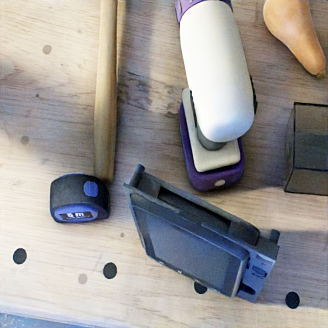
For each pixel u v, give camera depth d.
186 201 0.523
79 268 0.701
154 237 0.603
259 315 0.689
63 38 0.799
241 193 0.736
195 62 0.546
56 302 0.688
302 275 0.706
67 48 0.794
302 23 0.757
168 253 0.637
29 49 0.792
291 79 0.789
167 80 0.783
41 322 1.559
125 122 0.762
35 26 0.804
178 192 0.522
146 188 0.524
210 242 0.514
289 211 0.731
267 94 0.781
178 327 0.683
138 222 0.577
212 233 0.513
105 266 0.702
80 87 0.776
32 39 0.797
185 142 0.710
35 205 0.724
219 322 0.686
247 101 0.537
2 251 0.705
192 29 0.553
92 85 0.778
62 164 0.742
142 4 0.820
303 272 0.707
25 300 0.687
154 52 0.796
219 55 0.538
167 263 0.684
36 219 0.718
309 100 0.780
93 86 0.777
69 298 0.689
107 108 0.731
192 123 0.697
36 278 0.696
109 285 0.696
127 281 0.698
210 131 0.540
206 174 0.696
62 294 0.691
